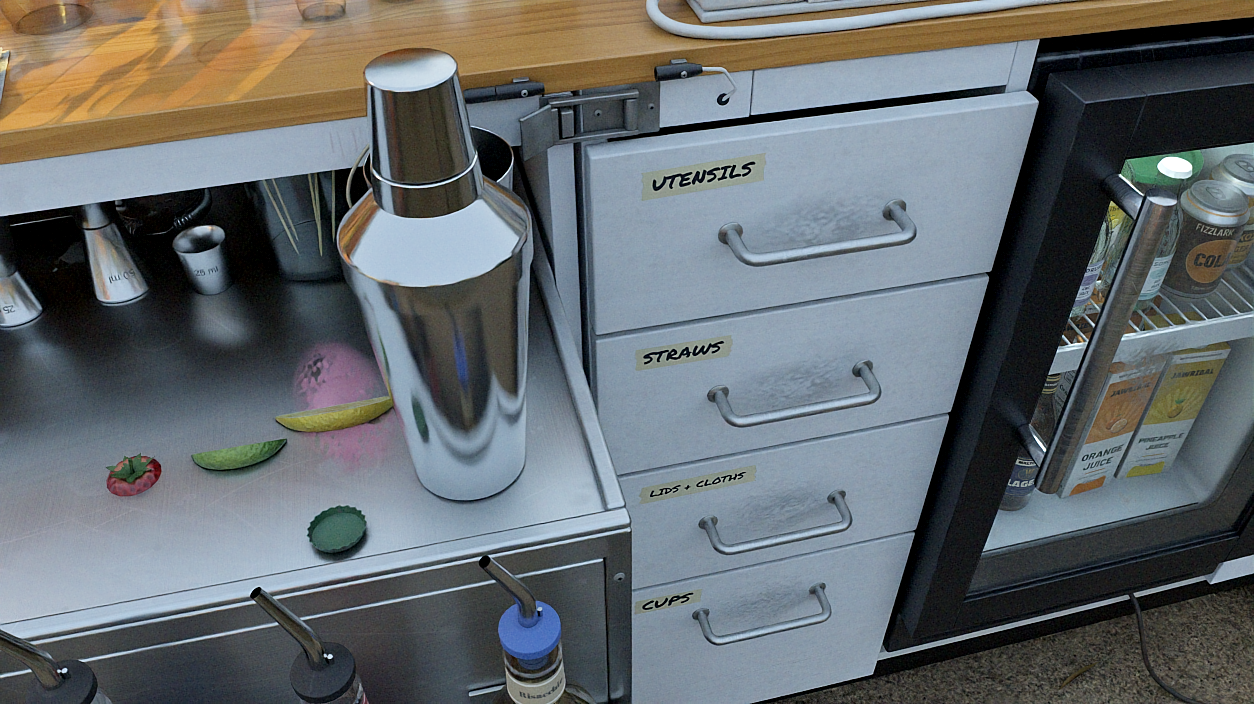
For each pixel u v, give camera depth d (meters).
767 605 1.070
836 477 0.953
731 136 0.684
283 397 0.632
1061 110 0.714
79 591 0.524
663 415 0.841
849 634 1.152
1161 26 0.772
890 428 0.926
